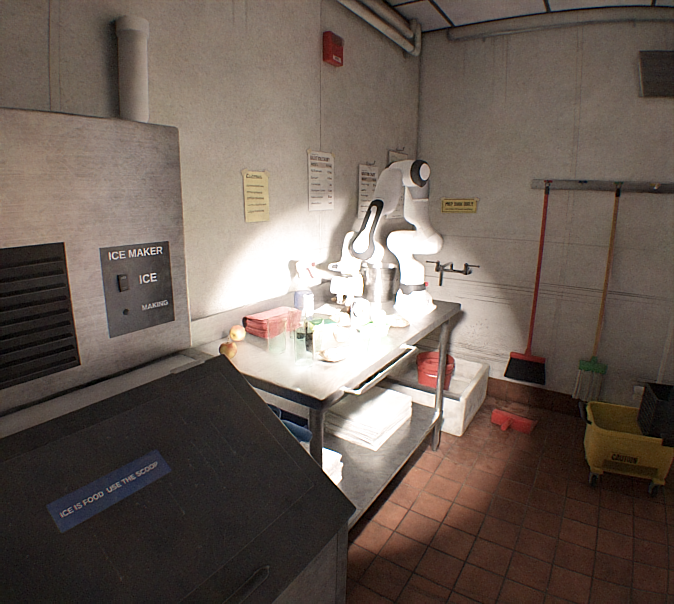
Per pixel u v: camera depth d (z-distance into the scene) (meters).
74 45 0.982
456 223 2.832
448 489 1.947
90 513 0.570
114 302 0.855
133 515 0.600
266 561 0.647
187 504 0.656
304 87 1.785
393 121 2.536
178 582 0.557
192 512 0.650
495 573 1.446
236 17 1.412
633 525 1.609
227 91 1.436
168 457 0.704
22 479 0.554
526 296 2.651
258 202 1.640
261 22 1.515
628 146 2.154
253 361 1.322
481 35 2.470
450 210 2.835
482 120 2.602
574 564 1.448
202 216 1.427
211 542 0.627
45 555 0.495
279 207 1.757
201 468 0.719
